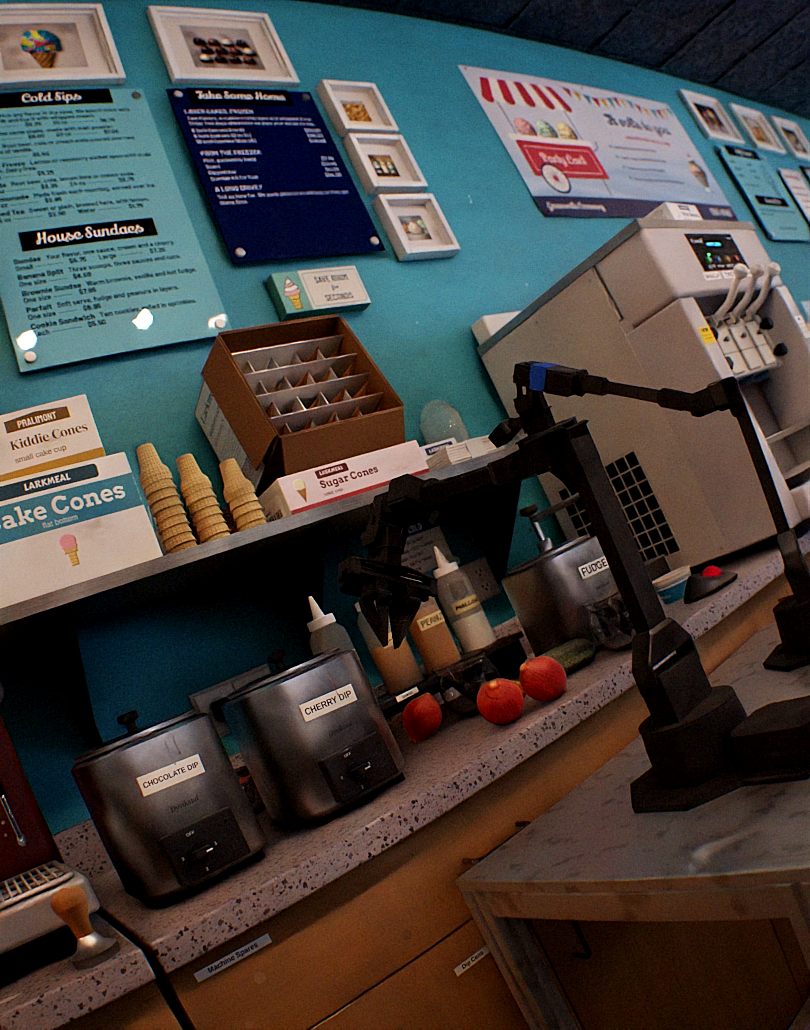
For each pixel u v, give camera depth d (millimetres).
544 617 1519
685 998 1095
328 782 1007
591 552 1535
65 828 1249
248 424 1477
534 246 2601
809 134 5093
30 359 1486
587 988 1010
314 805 1002
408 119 2491
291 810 1017
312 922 849
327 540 1761
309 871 849
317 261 2048
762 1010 1173
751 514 1706
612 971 1043
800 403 2084
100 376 1598
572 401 2011
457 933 941
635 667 877
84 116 1759
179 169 1900
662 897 672
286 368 1572
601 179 3009
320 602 1570
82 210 1673
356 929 874
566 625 1489
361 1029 824
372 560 1097
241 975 779
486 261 2430
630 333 1828
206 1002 745
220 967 770
